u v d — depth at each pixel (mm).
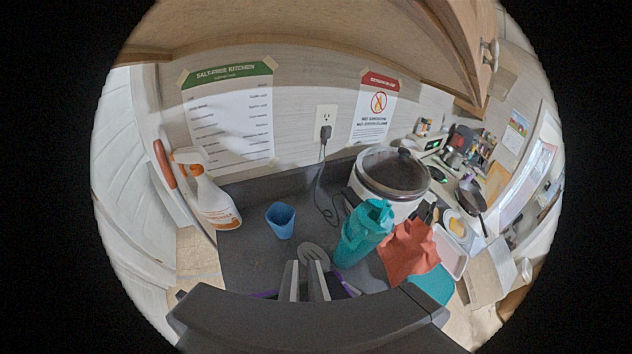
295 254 332
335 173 549
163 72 113
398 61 344
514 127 558
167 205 756
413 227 430
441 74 267
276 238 360
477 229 397
